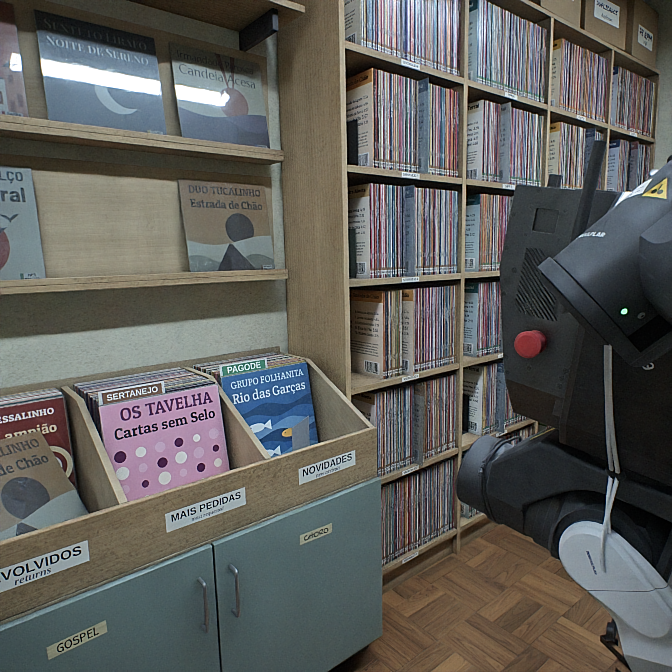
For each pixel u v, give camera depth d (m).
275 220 1.863
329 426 1.688
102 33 1.425
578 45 2.526
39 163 1.370
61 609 1.001
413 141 1.793
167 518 1.139
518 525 0.718
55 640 1.000
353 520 1.483
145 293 1.596
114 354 1.556
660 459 0.544
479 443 0.777
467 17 1.871
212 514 1.210
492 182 2.072
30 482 1.189
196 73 1.593
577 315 0.409
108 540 1.063
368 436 1.511
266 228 1.794
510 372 0.647
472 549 2.228
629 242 0.389
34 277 1.344
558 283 0.412
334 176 1.612
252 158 1.685
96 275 1.489
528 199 0.604
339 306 1.666
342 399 1.617
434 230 1.904
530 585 1.980
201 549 1.186
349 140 1.753
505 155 2.099
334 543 1.445
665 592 0.578
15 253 1.321
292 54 1.708
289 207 1.822
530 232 0.608
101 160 1.476
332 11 1.533
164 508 1.133
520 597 1.912
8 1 1.290
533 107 2.227
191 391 1.393
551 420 0.638
